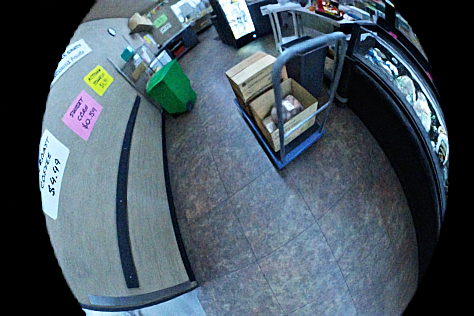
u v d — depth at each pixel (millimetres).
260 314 769
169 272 866
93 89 597
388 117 567
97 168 606
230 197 1277
